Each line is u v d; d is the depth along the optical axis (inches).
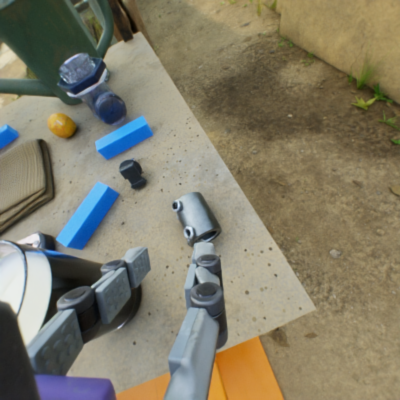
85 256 9.44
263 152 46.12
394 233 31.88
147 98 14.22
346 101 46.10
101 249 9.37
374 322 27.81
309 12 51.52
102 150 11.57
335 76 50.51
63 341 2.31
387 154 37.91
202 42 77.86
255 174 44.08
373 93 44.96
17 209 11.47
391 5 35.93
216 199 8.88
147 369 6.69
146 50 17.94
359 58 45.14
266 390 27.31
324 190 38.27
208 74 66.88
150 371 6.64
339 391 25.70
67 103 16.92
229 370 29.40
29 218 11.83
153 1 116.52
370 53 42.59
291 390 27.01
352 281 30.58
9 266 4.69
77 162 13.04
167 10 103.81
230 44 70.97
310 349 28.37
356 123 42.80
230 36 73.99
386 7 36.70
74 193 11.71
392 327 27.06
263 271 7.03
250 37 69.37
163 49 84.63
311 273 32.54
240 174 45.15
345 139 41.73
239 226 8.02
